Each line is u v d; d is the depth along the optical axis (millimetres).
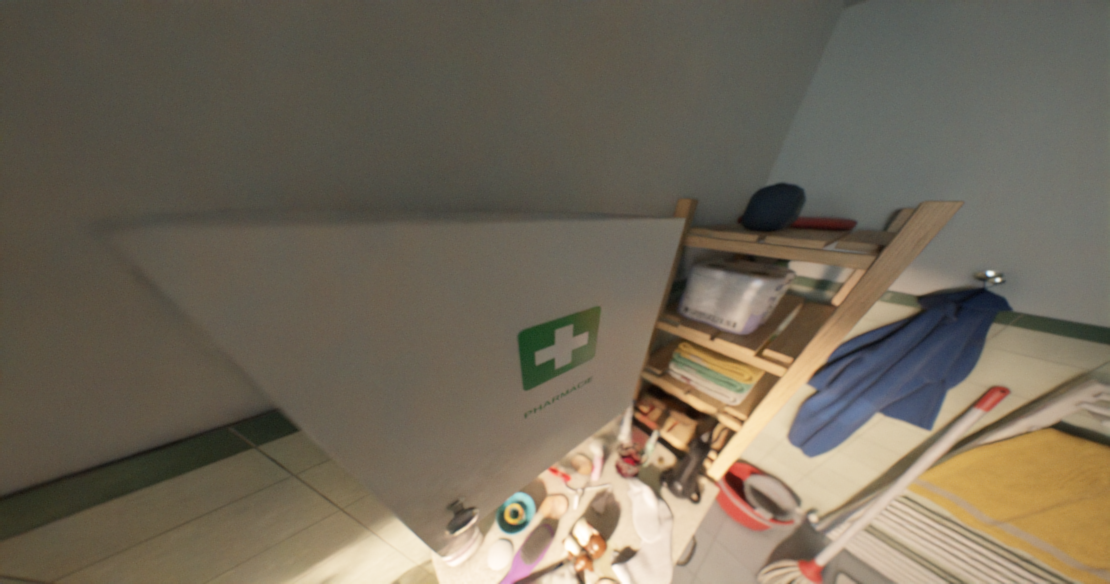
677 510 677
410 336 161
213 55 159
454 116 249
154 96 153
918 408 744
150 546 249
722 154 608
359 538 427
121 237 83
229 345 111
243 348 114
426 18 208
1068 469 592
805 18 561
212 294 101
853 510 978
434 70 225
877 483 961
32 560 204
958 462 713
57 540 208
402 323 154
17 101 132
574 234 210
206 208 183
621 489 723
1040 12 496
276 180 198
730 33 436
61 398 182
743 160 694
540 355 257
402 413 185
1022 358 640
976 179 605
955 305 648
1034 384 641
